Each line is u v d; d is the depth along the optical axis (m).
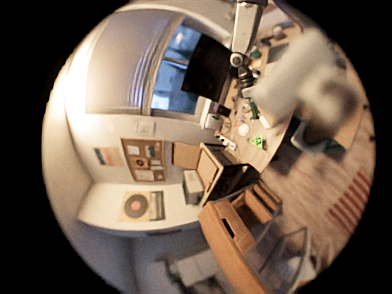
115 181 0.589
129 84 0.329
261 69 0.323
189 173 0.910
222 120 0.760
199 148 0.821
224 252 0.256
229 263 0.183
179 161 0.874
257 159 0.435
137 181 0.761
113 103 0.309
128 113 0.439
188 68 0.321
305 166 0.452
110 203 0.372
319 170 0.299
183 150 0.813
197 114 0.829
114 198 0.454
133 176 0.705
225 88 0.682
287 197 0.570
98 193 0.325
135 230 0.354
